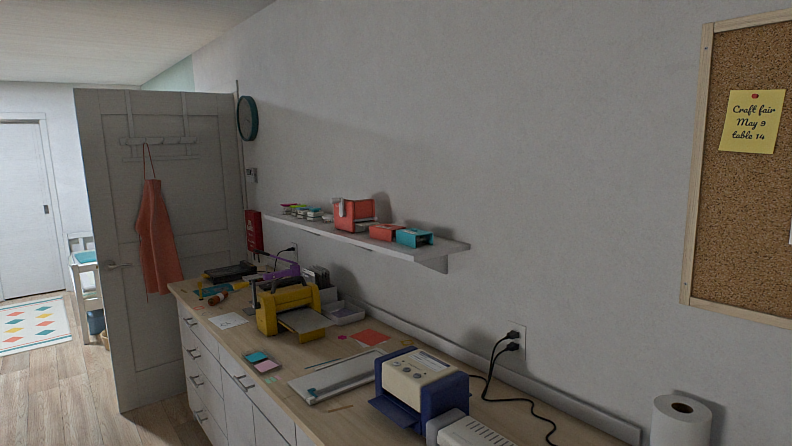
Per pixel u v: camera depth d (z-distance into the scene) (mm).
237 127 3197
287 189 2702
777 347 930
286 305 1952
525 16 1295
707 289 1009
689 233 1017
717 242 982
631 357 1177
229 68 3207
